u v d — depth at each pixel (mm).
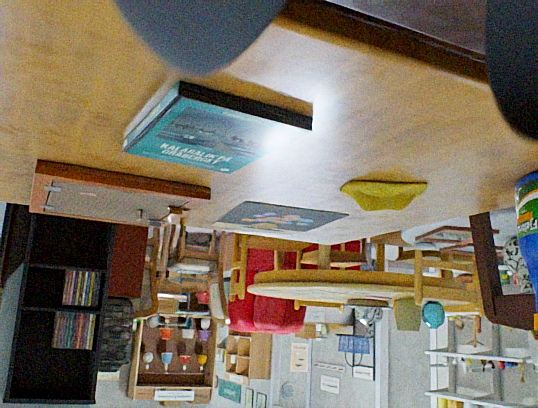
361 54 394
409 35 411
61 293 2044
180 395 7278
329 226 1045
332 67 416
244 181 756
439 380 5749
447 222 1910
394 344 6881
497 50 79
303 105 489
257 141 547
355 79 433
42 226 2120
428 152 595
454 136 543
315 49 391
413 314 3509
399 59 402
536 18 76
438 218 919
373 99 468
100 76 455
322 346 7991
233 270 3478
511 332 5009
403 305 3432
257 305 5177
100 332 1963
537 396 4646
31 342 2023
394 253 6522
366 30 391
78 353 2086
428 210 865
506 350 5028
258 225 1064
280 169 689
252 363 9319
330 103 481
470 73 429
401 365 6864
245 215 976
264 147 564
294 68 421
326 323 7152
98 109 527
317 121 524
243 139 544
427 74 419
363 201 738
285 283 3058
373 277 2923
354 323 7290
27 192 902
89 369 2033
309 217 961
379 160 631
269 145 557
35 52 419
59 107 528
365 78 431
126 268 2852
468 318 5279
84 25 377
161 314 7388
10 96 507
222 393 11280
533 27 76
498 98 76
